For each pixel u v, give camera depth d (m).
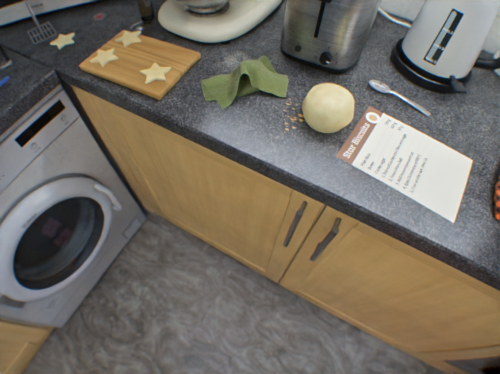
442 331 0.680
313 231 0.614
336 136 0.501
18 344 0.893
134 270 1.284
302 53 0.572
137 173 0.946
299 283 0.958
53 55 0.631
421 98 0.553
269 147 0.489
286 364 1.094
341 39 0.512
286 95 0.552
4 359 0.849
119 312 1.192
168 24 0.635
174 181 0.836
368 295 0.745
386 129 0.509
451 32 0.473
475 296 0.485
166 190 0.942
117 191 1.090
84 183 0.860
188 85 0.568
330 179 0.456
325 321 1.174
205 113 0.529
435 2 0.474
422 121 0.521
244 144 0.492
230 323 1.174
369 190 0.446
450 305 0.559
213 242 1.130
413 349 0.915
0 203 0.667
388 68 0.598
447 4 0.452
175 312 1.195
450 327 0.638
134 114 0.625
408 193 0.442
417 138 0.499
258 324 1.171
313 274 0.835
